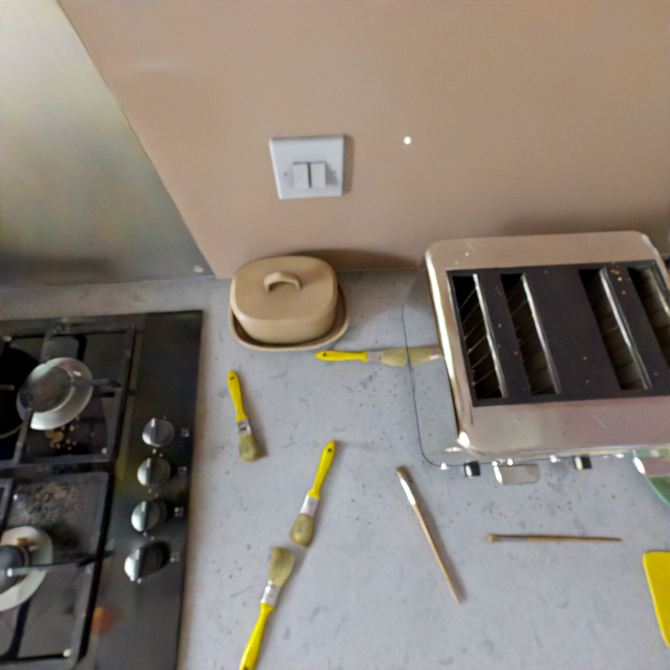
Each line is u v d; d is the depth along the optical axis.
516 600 0.474
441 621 0.466
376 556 0.492
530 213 0.536
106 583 0.475
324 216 0.518
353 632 0.462
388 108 0.370
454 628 0.463
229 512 0.512
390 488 0.524
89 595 0.463
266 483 0.526
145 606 0.465
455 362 0.392
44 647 0.452
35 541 0.490
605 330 0.436
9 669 0.437
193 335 0.602
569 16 0.307
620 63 0.346
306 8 0.289
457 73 0.342
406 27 0.305
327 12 0.293
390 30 0.307
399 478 0.529
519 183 0.479
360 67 0.332
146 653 0.448
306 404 0.568
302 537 0.494
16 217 0.487
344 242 0.577
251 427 0.555
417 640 0.459
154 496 0.512
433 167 0.445
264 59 0.321
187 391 0.567
